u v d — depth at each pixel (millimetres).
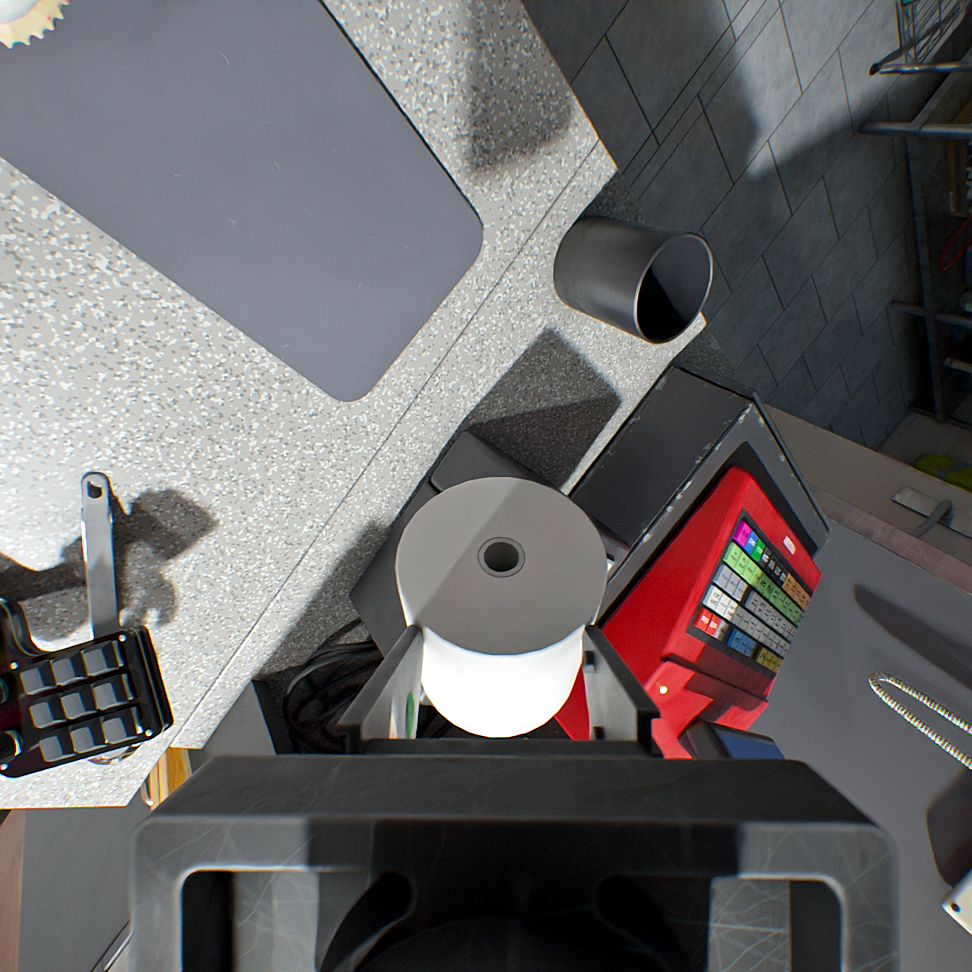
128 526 397
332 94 330
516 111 394
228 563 453
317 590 514
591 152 440
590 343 538
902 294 2666
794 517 717
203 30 288
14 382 322
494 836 74
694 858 73
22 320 311
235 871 89
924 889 709
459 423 504
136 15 273
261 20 297
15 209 287
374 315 410
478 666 174
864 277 2424
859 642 840
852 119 1903
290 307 377
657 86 1465
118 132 290
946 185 2035
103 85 279
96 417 353
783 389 2533
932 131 1773
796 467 666
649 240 402
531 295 476
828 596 886
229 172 323
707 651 589
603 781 83
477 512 199
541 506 200
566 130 420
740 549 560
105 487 371
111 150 292
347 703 614
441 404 484
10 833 1382
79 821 1098
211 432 394
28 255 299
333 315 394
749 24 1516
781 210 1944
